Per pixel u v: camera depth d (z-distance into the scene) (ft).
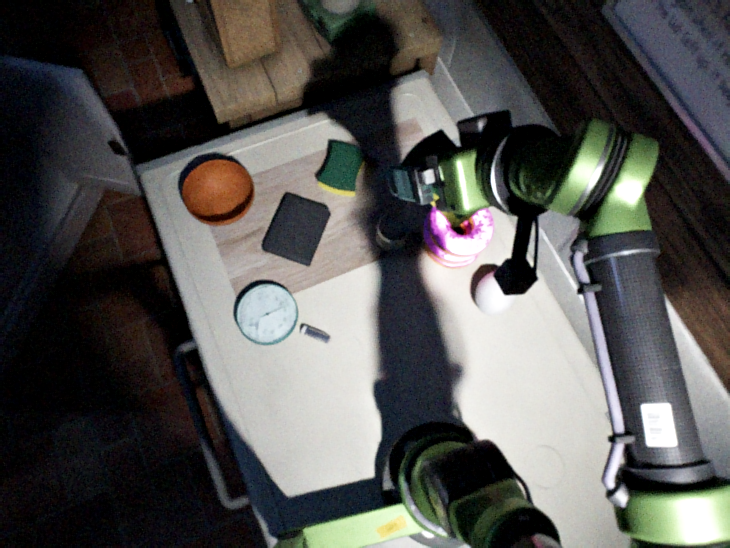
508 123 1.338
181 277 2.922
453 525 1.774
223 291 2.908
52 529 4.910
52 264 5.562
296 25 3.422
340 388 2.764
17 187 5.661
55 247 5.529
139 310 5.657
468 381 2.814
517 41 2.901
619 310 0.995
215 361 2.776
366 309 2.918
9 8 6.927
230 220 2.850
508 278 1.410
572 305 3.377
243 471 2.615
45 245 5.464
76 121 4.530
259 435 2.663
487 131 1.386
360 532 2.271
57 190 5.675
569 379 2.848
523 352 2.885
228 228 3.023
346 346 2.842
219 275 2.938
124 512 4.992
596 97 2.505
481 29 3.173
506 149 1.294
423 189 1.507
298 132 3.282
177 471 5.139
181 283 2.913
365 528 2.277
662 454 0.927
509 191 1.411
